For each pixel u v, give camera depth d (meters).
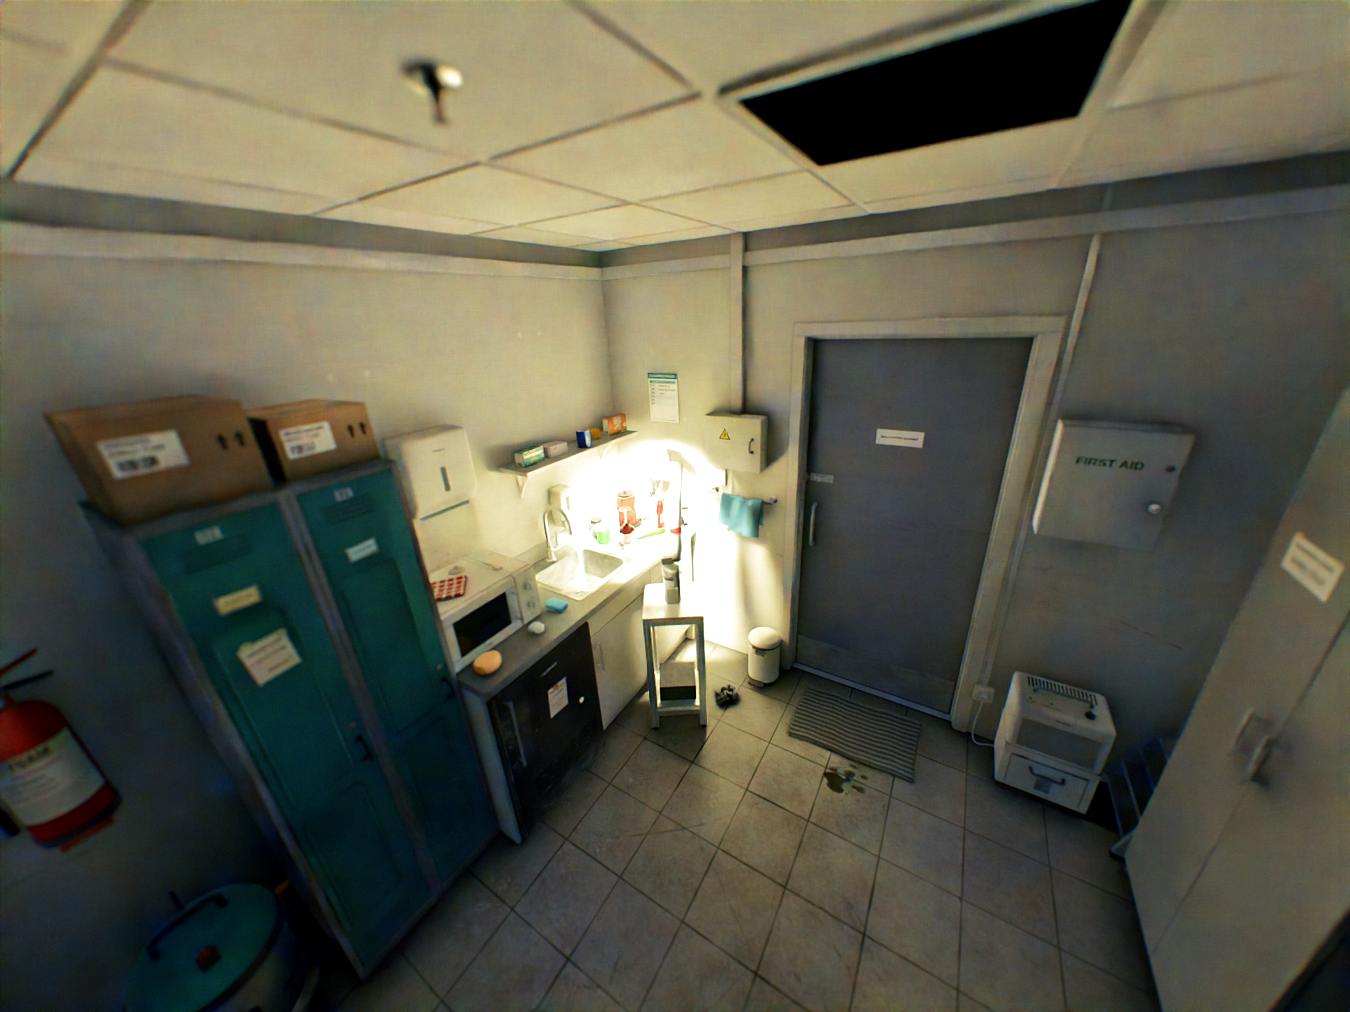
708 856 2.004
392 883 1.695
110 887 1.394
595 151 1.053
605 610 2.369
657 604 2.455
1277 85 0.869
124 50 0.603
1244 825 1.260
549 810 2.169
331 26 0.574
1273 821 1.167
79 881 1.338
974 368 2.017
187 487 1.125
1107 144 1.170
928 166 1.290
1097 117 1.007
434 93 0.699
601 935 1.765
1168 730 2.035
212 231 1.364
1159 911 1.567
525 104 0.807
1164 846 1.605
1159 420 1.718
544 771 2.095
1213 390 1.621
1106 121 1.012
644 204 1.617
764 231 2.203
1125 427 1.688
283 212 1.470
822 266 2.126
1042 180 1.506
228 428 1.172
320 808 1.442
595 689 2.333
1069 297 1.732
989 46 0.671
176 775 1.482
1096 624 2.041
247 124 0.835
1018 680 2.166
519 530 2.526
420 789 1.735
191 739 1.499
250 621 1.218
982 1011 1.533
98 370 1.225
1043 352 1.815
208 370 1.401
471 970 1.686
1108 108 0.944
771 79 0.744
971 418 2.086
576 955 1.712
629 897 1.876
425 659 1.669
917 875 1.904
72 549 1.234
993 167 1.330
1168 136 1.130
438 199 1.400
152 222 1.264
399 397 1.885
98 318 1.212
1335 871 0.985
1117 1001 1.542
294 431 1.302
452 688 1.735
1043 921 1.747
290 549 1.271
